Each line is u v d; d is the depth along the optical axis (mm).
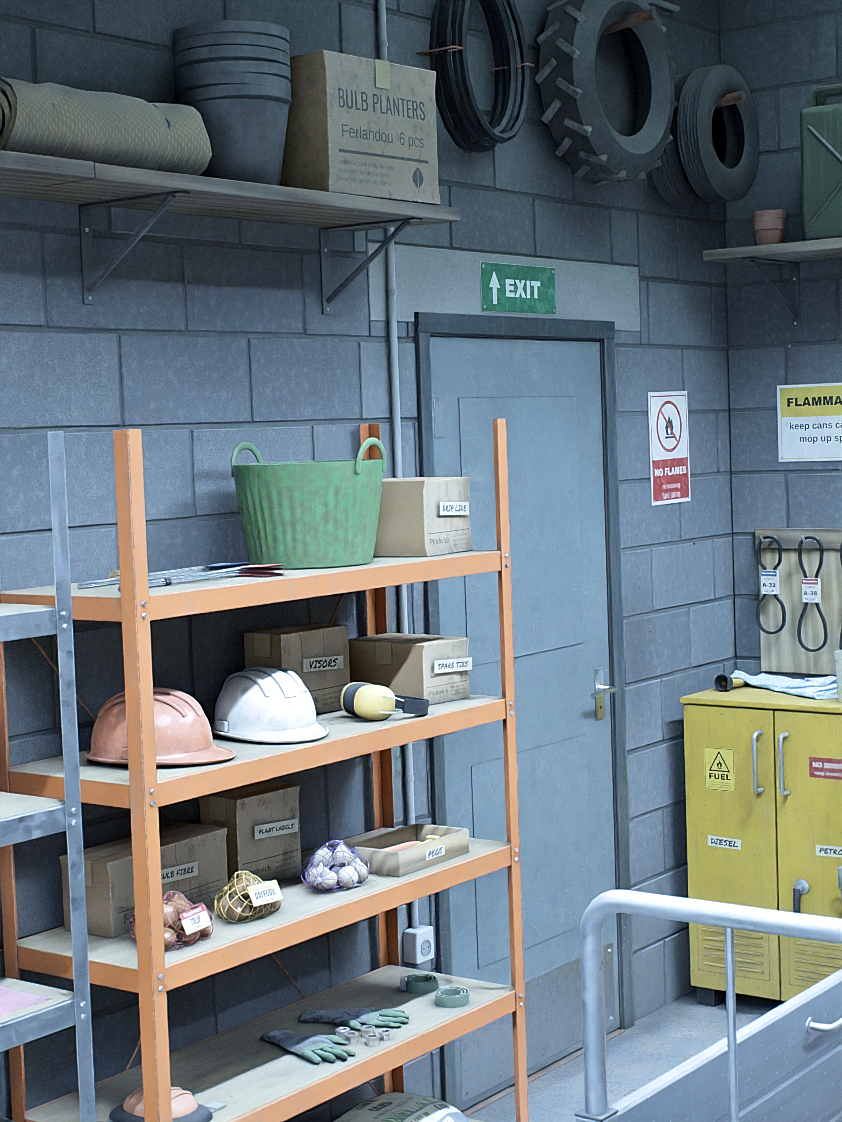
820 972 5496
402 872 4094
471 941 4962
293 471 3899
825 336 5873
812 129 5576
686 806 5729
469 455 4930
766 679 5946
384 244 4336
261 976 4300
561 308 5284
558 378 5276
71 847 3266
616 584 5507
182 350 4076
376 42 4606
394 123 4188
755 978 5628
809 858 5497
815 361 5899
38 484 3753
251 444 4144
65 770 3253
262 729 3837
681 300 5831
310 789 4433
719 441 6038
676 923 5842
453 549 4277
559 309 5276
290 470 3900
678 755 5843
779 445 5988
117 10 3914
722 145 5728
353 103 4086
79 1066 3286
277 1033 4088
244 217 4166
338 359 4501
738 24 5974
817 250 5514
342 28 4501
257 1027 4179
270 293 4304
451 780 4884
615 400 5492
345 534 3950
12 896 3638
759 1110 2839
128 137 3596
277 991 4345
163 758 3582
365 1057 3953
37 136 3428
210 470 4149
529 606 5163
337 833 4514
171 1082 3842
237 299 4215
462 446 4905
